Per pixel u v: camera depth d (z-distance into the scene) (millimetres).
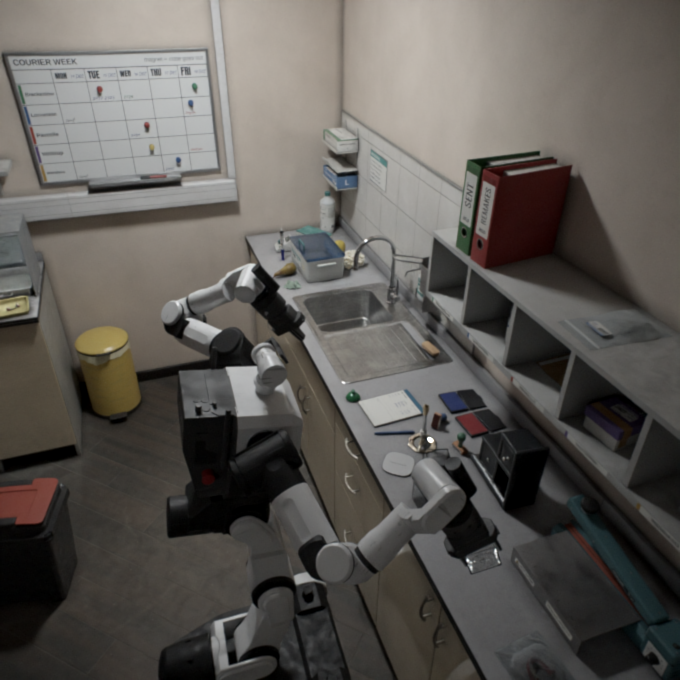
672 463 1359
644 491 1344
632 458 1318
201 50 2999
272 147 3373
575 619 1494
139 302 3592
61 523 2499
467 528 1273
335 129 3353
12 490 2433
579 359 1446
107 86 2950
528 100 1860
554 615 1537
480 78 2080
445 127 2355
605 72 1559
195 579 2671
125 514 2972
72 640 2446
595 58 1582
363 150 3178
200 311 1857
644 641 1463
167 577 2680
